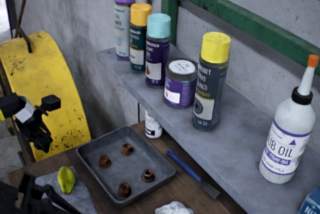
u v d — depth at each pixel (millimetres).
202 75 757
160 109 905
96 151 1295
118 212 1089
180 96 884
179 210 1067
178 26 1222
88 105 2474
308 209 617
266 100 971
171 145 1347
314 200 604
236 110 916
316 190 623
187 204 1127
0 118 842
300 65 829
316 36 760
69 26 2297
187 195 1157
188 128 851
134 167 1242
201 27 1115
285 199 685
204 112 808
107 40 1806
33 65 1629
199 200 1142
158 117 895
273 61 902
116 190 1155
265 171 719
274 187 711
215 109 804
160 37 884
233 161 768
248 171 745
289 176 707
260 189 706
